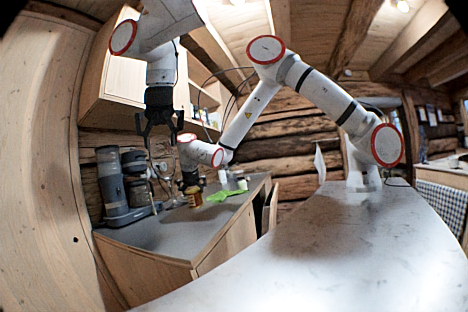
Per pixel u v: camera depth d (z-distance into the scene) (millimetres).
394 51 689
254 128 2062
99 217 540
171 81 314
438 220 106
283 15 647
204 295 158
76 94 405
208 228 447
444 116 823
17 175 154
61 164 366
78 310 235
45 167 289
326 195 487
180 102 818
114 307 416
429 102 971
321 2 526
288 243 258
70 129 403
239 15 748
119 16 315
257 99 534
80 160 476
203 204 772
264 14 739
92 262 420
